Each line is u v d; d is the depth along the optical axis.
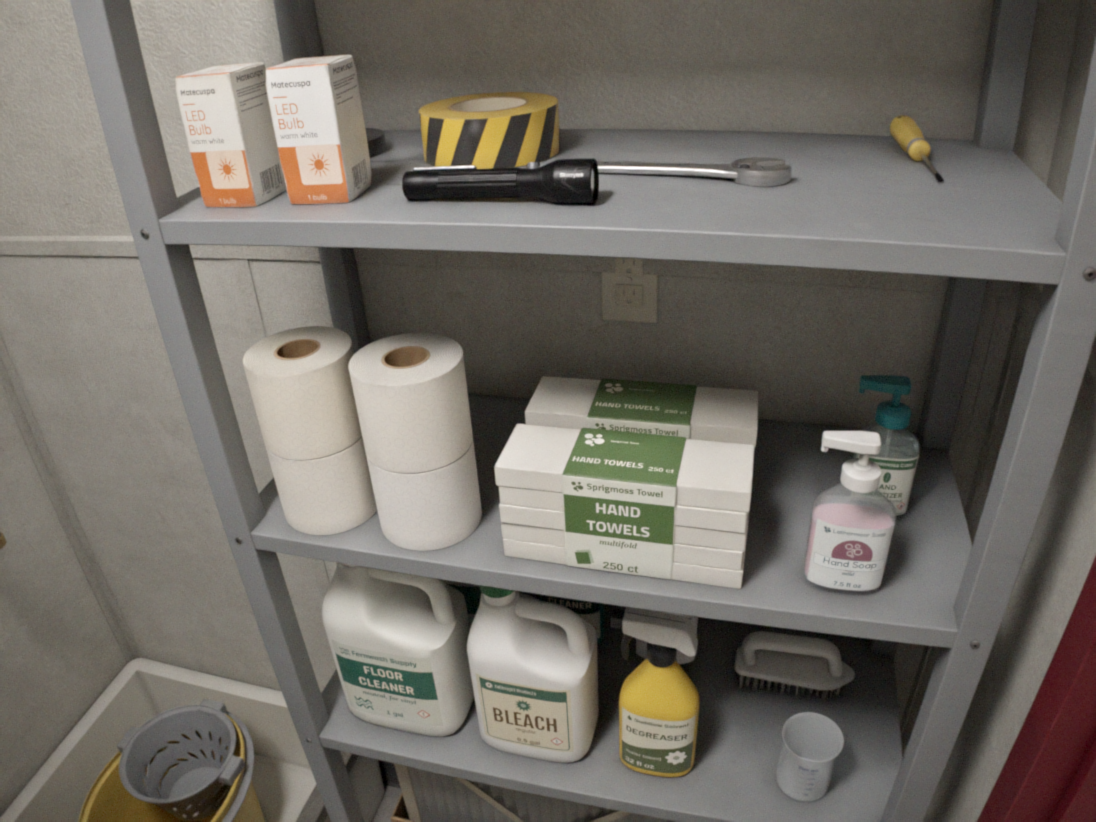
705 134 0.851
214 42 0.965
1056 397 0.572
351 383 0.831
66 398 1.379
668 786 0.988
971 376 0.935
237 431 0.854
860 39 0.784
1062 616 0.670
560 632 0.988
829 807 0.944
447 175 0.670
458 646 1.029
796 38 0.800
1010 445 0.615
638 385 0.893
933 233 0.562
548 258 0.997
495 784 1.027
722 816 0.947
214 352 0.804
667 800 0.971
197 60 0.983
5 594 1.416
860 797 0.952
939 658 0.761
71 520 1.561
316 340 0.842
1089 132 0.485
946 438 0.945
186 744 1.542
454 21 0.881
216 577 1.524
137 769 1.448
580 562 0.811
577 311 1.031
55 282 1.244
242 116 0.675
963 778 0.888
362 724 1.095
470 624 1.166
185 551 1.509
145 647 1.738
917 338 0.930
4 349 1.356
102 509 1.516
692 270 0.956
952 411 0.925
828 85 0.815
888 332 0.936
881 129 0.823
